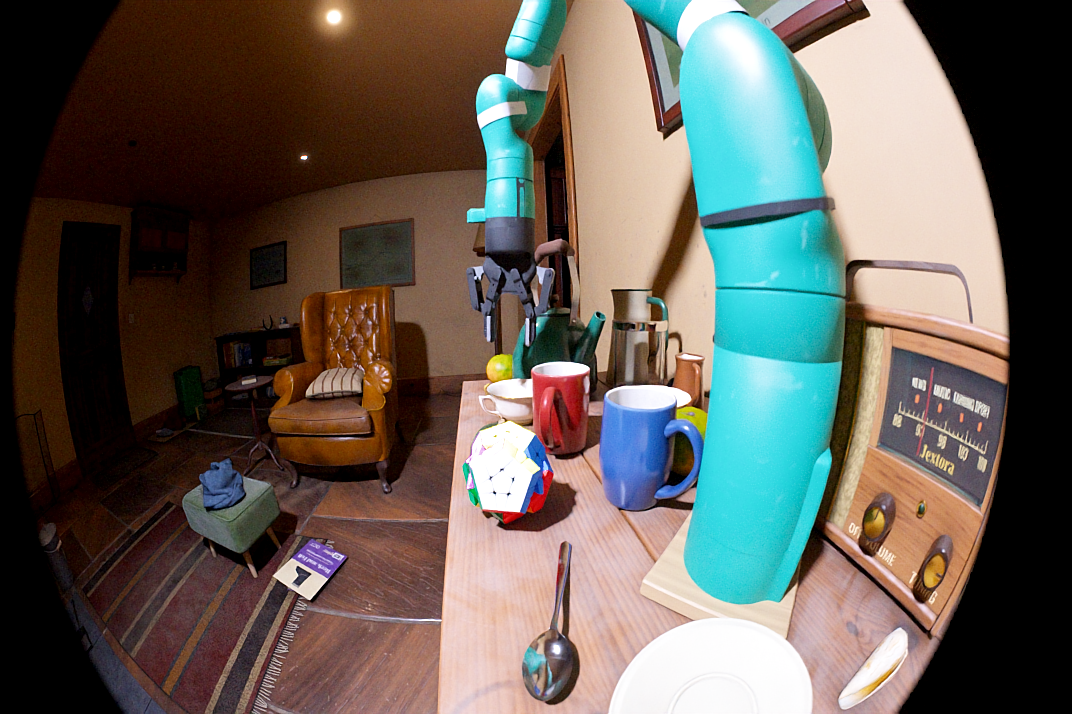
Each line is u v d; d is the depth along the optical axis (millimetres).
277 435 1464
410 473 1856
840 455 152
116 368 1275
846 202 218
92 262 813
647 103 676
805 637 88
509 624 169
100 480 727
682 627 129
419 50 1290
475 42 1288
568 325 592
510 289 467
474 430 494
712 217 146
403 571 1081
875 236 179
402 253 3269
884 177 138
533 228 442
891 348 101
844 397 154
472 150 2743
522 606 183
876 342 118
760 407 127
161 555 648
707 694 88
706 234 160
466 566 222
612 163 955
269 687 436
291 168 2313
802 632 93
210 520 743
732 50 95
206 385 2690
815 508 106
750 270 126
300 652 613
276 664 526
